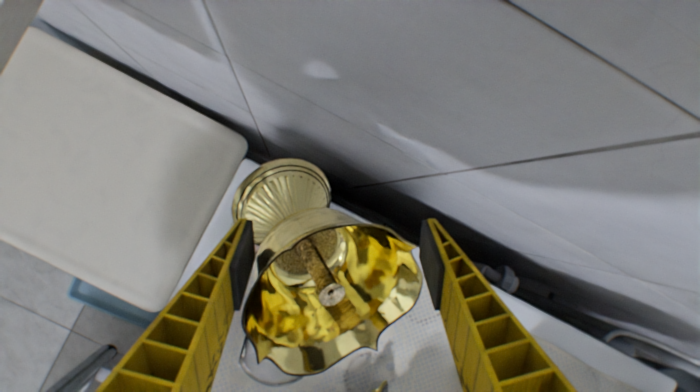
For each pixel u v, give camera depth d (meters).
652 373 0.560
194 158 0.782
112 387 0.099
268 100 0.456
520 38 0.142
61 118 0.756
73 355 1.275
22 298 1.260
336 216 0.168
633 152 0.177
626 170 0.195
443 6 0.146
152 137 0.774
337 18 0.194
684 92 0.126
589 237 0.343
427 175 0.430
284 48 0.269
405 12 0.162
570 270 0.547
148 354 0.111
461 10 0.144
